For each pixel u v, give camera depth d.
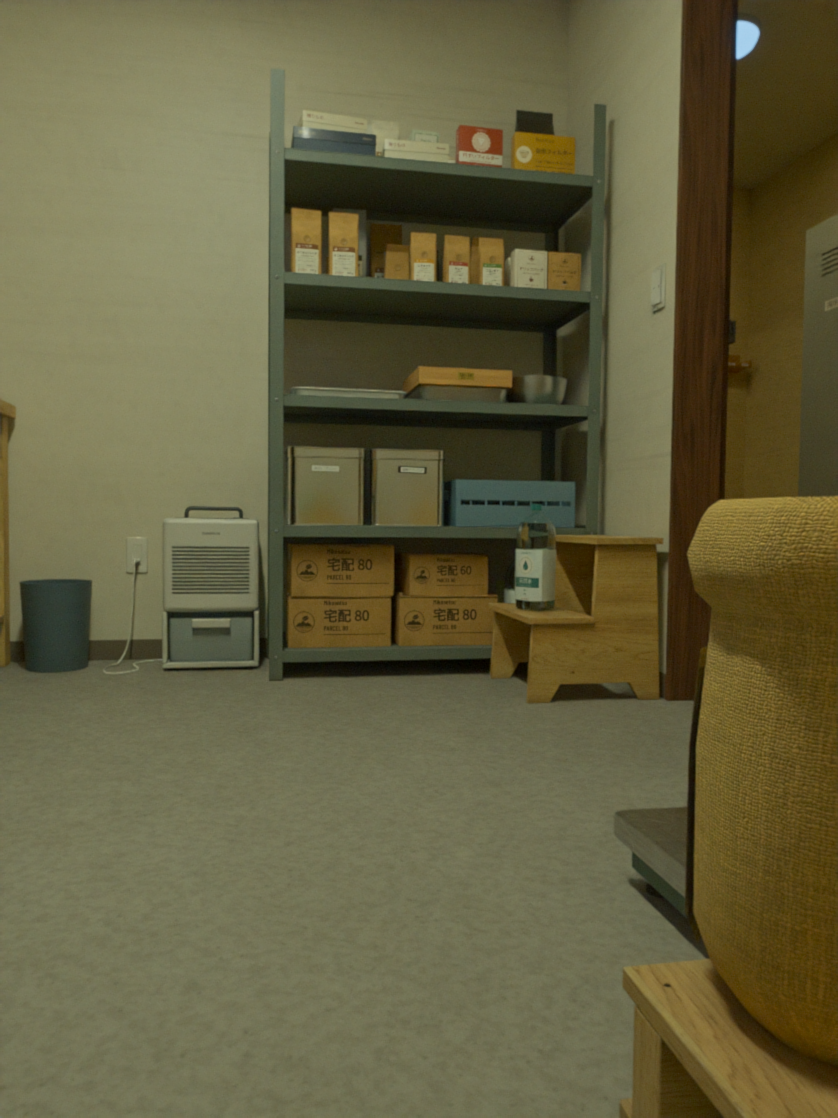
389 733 1.924
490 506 2.699
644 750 1.803
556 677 2.270
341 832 1.308
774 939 0.551
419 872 1.162
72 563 2.848
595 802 1.462
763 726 0.561
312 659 2.560
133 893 1.087
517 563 2.428
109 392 2.844
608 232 2.727
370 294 2.719
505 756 1.745
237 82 2.874
